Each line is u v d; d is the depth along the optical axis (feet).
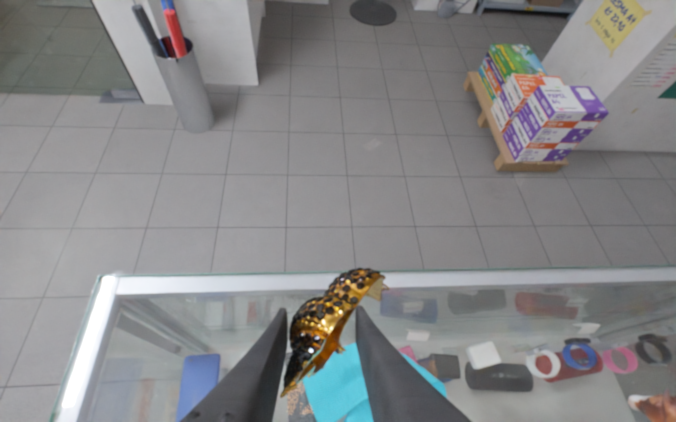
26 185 5.464
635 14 5.333
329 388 1.333
